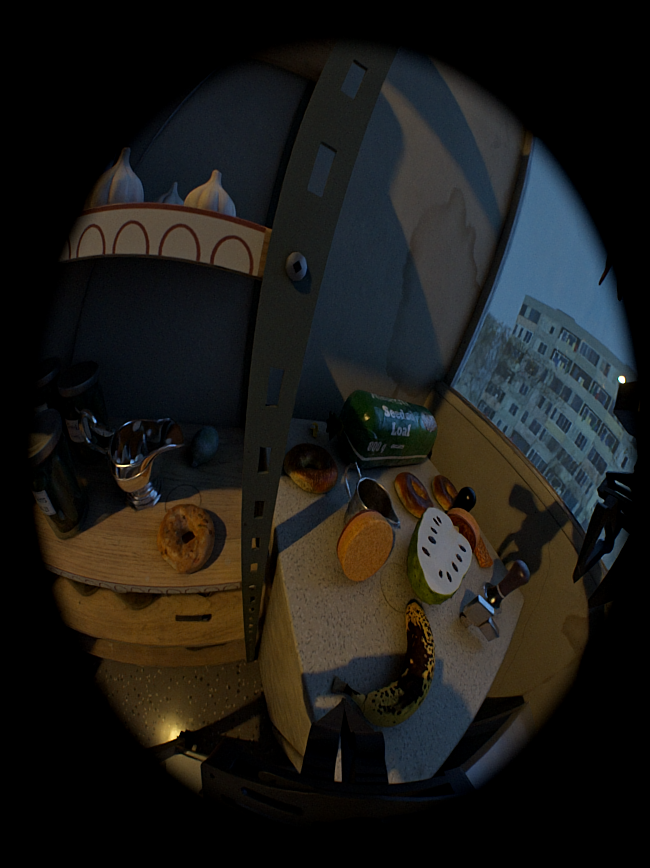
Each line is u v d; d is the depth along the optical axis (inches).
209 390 15.07
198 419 15.82
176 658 17.99
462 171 11.97
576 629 7.12
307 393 19.22
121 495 8.45
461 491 14.05
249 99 5.69
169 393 13.56
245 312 13.38
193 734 13.47
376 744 2.70
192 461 12.87
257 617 12.78
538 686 8.50
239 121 6.42
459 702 5.96
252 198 9.64
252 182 9.08
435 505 17.33
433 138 9.88
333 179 2.80
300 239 3.22
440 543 10.45
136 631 10.62
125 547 6.96
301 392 18.90
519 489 15.64
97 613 8.69
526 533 14.42
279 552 9.36
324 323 16.31
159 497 9.82
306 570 9.22
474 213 14.80
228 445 15.50
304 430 17.77
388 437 15.44
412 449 18.11
